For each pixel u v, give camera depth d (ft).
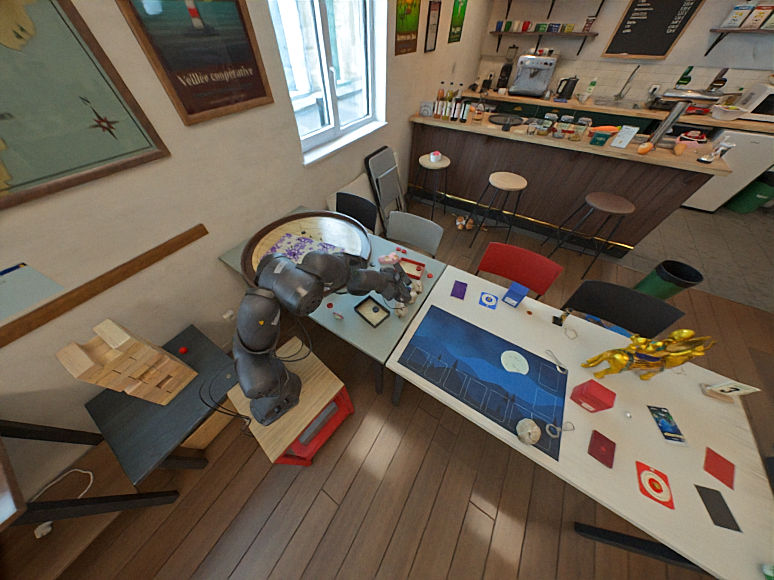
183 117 3.232
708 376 2.973
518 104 10.625
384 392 5.143
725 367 5.440
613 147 6.241
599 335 3.364
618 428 2.610
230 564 3.545
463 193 9.399
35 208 2.575
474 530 3.758
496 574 3.461
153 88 2.938
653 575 3.442
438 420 4.786
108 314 3.501
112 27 2.509
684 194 6.140
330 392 3.309
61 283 2.970
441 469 4.264
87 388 3.665
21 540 3.151
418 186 9.926
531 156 7.403
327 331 6.151
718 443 2.512
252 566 3.531
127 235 3.310
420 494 4.044
